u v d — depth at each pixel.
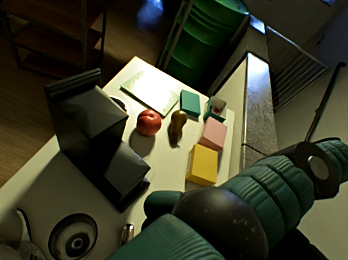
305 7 2.481
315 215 1.418
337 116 1.661
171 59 1.779
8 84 1.270
